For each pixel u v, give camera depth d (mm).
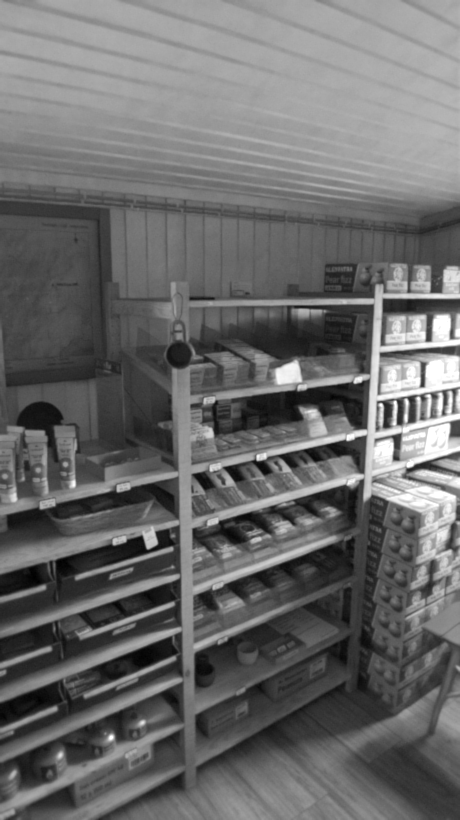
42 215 1814
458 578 2428
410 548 2173
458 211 2786
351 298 2140
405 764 2090
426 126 1746
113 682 1634
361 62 1322
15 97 1319
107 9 1033
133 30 1121
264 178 2106
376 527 2302
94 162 1777
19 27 1054
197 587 1853
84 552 1693
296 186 2240
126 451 1789
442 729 2261
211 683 2048
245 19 1111
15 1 984
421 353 2645
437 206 2759
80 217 1889
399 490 2354
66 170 1829
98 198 1928
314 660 2380
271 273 2452
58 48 1140
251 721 2185
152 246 2094
